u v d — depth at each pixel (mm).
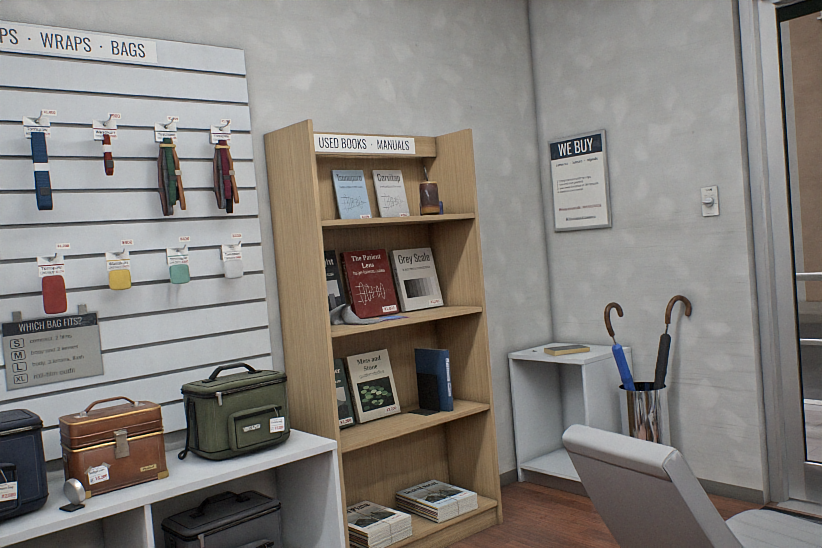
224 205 2455
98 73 2271
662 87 3137
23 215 2124
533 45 3644
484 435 3014
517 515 3072
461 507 2864
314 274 2487
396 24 3090
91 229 2246
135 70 2345
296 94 2763
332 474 2368
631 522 1683
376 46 3018
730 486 3063
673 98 3104
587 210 3467
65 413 2186
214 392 2201
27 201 2132
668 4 3083
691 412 3169
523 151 3599
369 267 2904
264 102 2673
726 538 1486
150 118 2373
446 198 3060
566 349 3304
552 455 3573
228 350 2531
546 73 3598
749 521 2040
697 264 3088
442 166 3061
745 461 3005
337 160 2863
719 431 3080
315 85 2819
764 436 2979
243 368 2566
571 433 1678
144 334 2344
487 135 3436
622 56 3271
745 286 2941
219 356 2509
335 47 2884
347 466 2859
